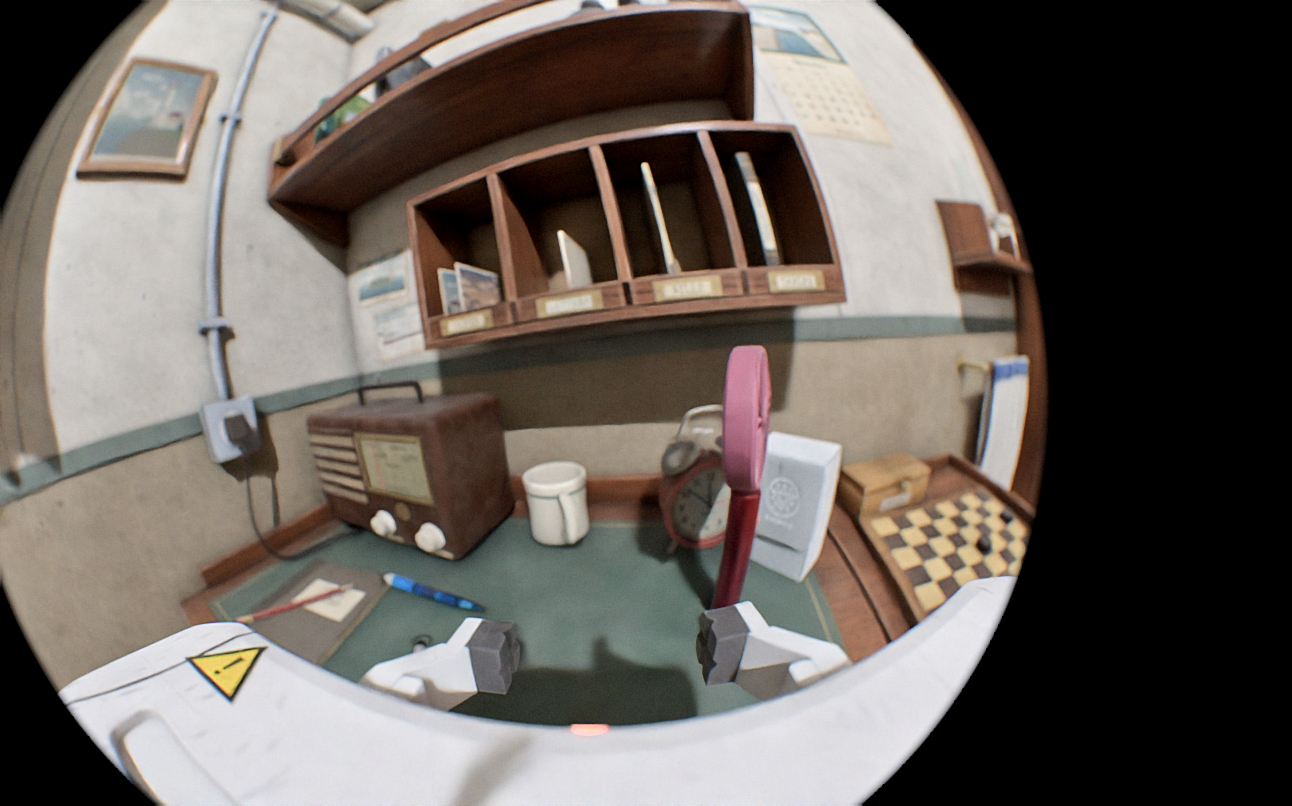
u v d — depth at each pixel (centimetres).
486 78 29.1
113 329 21.4
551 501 39.7
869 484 23.2
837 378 32.6
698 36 17.7
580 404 50.2
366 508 45.6
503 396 55.1
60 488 11.7
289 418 51.1
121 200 17.8
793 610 18.2
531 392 53.0
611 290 31.3
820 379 34.1
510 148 45.6
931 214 15.3
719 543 32.3
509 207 35.8
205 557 31.9
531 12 35.4
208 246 34.0
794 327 34.5
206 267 34.6
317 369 57.6
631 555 35.3
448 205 40.4
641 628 23.7
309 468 53.9
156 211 24.5
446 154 47.3
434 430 36.1
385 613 30.2
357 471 44.4
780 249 32.6
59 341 12.7
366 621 28.7
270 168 42.0
